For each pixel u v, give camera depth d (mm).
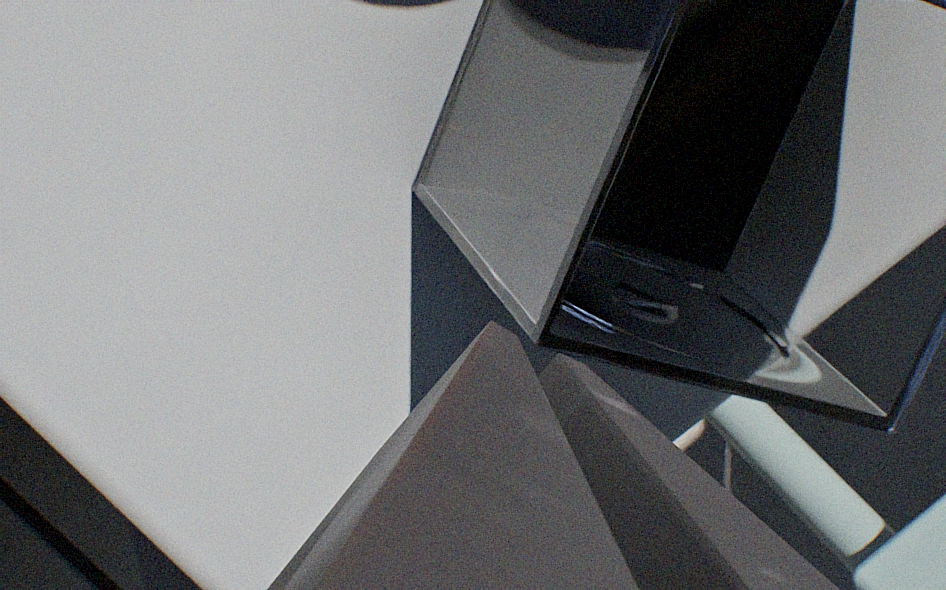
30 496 1185
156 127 336
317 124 345
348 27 339
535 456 66
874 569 526
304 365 366
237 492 373
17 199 333
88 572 1226
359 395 373
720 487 77
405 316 368
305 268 357
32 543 1199
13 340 344
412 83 348
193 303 353
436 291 368
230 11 331
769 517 1386
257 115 341
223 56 334
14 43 321
